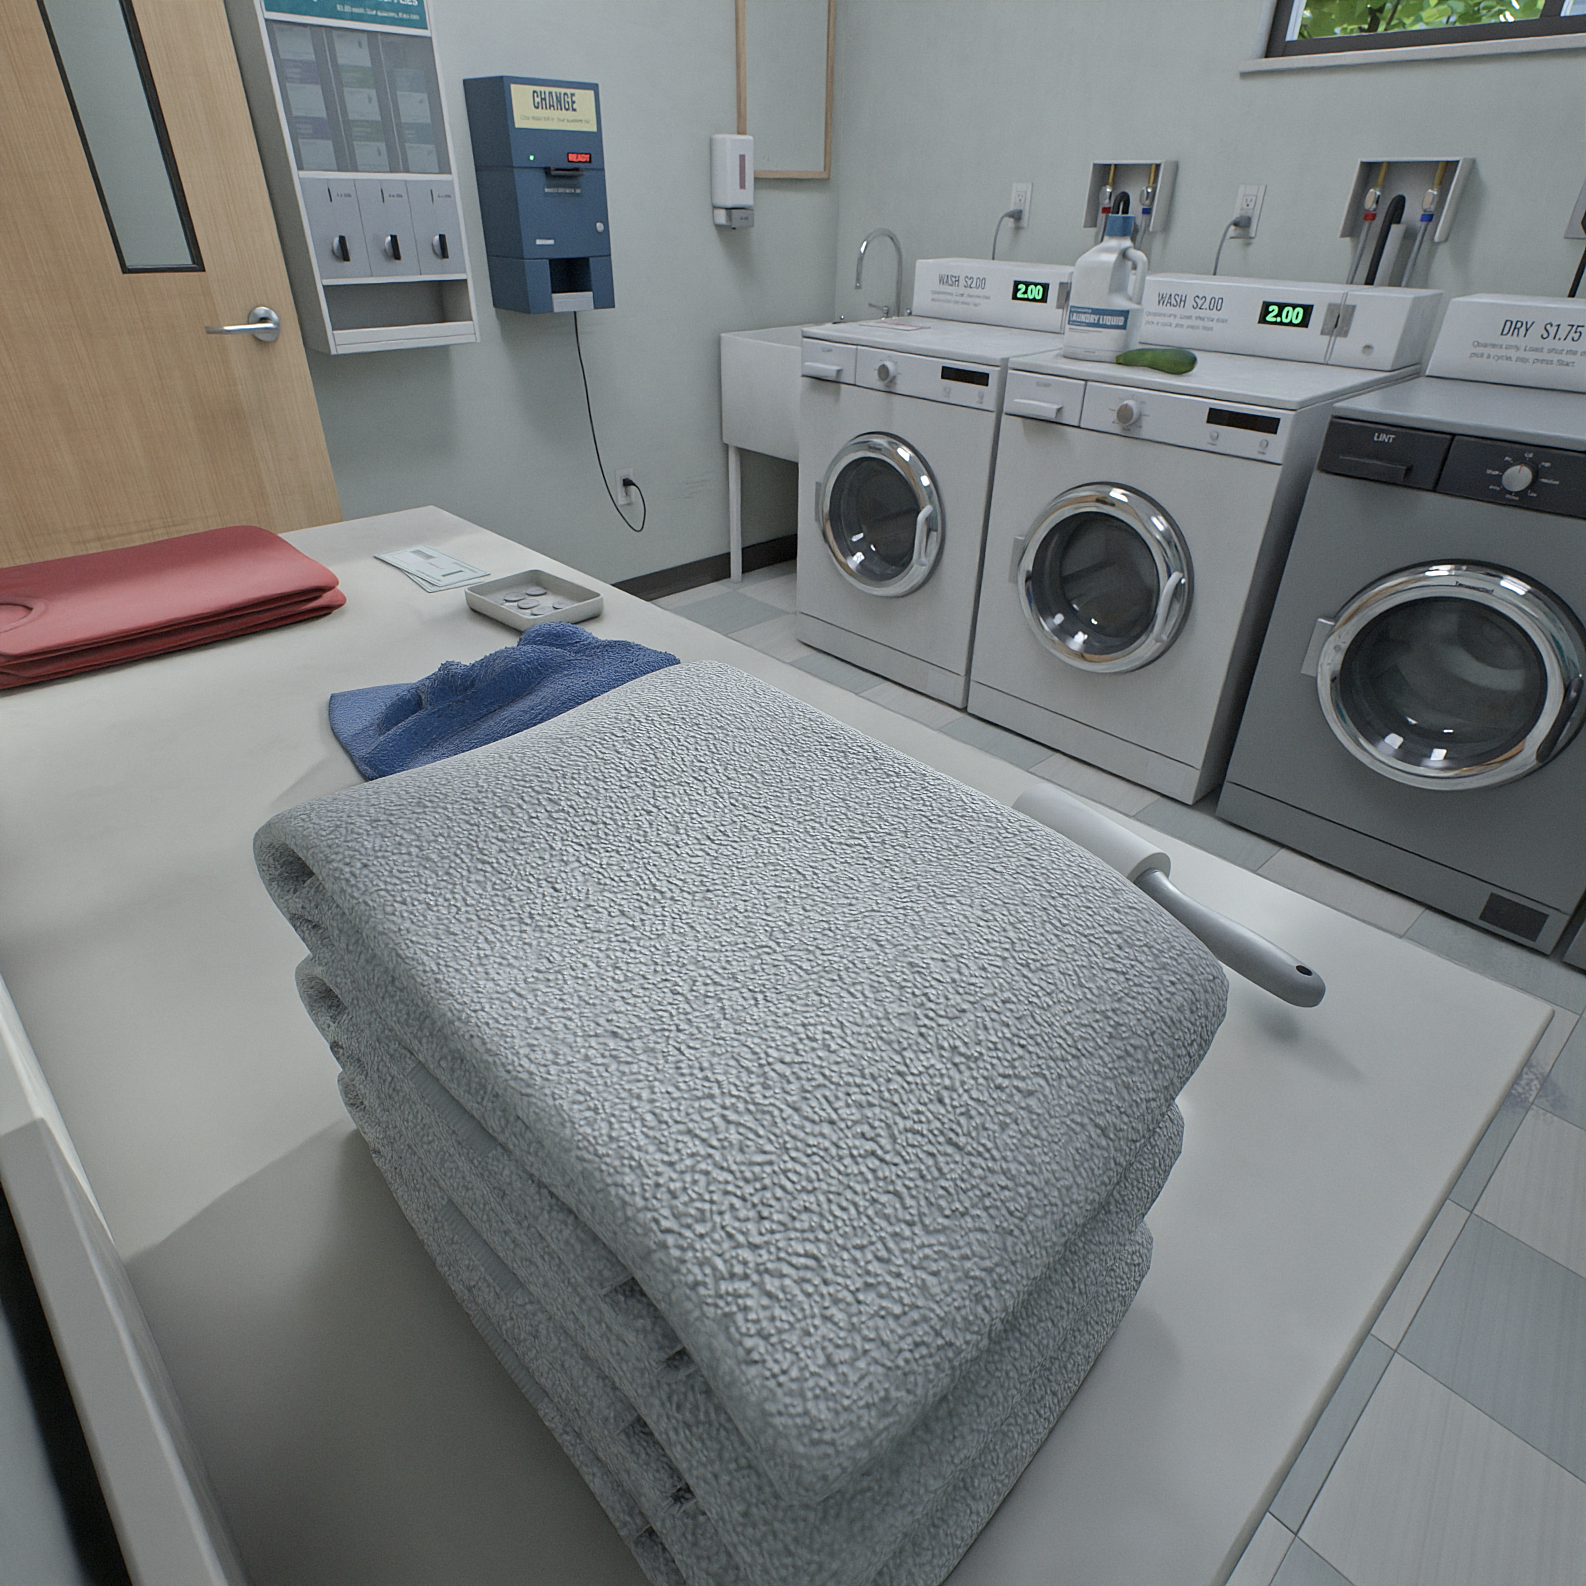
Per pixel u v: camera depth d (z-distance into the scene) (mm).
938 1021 298
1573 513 1714
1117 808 2464
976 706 2838
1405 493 1884
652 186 3034
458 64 2554
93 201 1896
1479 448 1775
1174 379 2141
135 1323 357
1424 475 1849
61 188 1860
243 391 2177
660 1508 291
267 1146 491
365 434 2741
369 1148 461
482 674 811
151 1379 320
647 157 2988
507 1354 382
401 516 1391
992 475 2550
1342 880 2221
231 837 717
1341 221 2483
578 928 332
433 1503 361
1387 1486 1193
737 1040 287
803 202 3430
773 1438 223
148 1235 450
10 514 1992
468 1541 352
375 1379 398
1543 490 1732
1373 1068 544
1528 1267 1436
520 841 359
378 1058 390
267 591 1028
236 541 1170
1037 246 3063
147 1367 325
